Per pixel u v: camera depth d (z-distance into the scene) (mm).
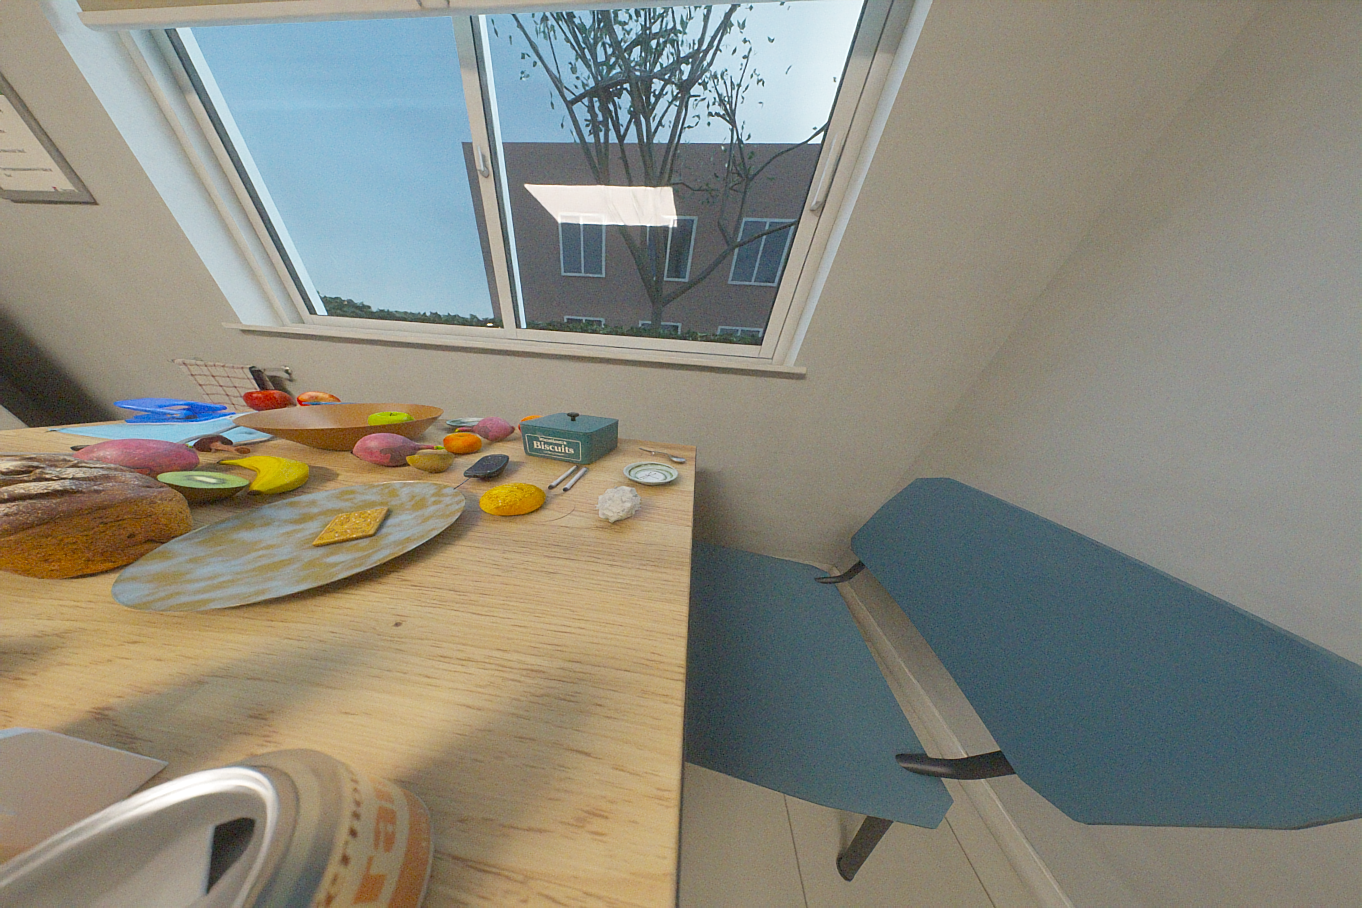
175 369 1016
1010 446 575
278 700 144
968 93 458
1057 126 463
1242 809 158
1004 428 593
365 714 141
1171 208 427
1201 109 418
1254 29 386
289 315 947
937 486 422
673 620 208
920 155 500
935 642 348
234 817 58
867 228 560
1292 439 309
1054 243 535
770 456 865
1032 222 524
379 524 279
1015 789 469
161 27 576
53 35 577
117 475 213
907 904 408
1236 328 355
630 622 203
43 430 462
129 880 51
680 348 825
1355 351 288
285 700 144
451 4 502
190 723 133
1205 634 190
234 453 433
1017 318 603
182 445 349
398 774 122
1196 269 394
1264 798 154
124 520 206
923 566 400
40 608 180
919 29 438
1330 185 316
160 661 156
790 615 491
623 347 856
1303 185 331
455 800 116
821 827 472
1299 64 349
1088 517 448
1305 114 338
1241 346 349
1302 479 300
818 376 722
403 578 226
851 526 966
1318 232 317
